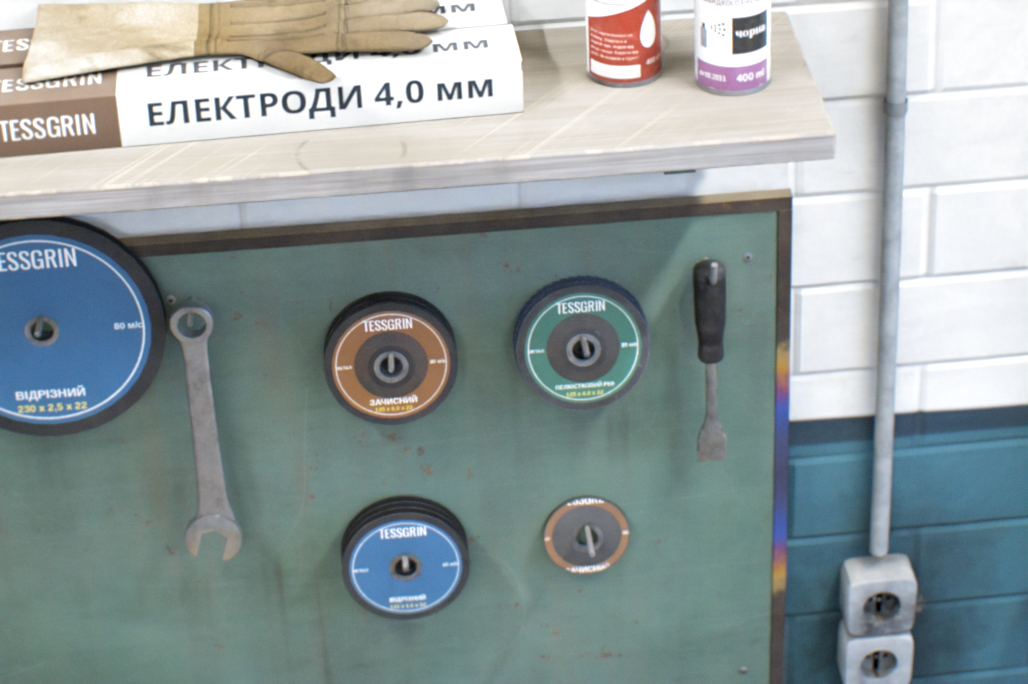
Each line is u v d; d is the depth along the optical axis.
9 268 2.455
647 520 2.646
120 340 2.492
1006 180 2.525
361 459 2.598
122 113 2.252
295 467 2.599
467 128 2.261
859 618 2.699
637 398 2.579
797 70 2.318
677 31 2.400
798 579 2.727
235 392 2.557
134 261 2.457
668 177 2.505
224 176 2.212
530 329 2.507
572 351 2.528
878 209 2.529
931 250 2.554
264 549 2.643
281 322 2.523
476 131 2.255
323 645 2.701
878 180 2.516
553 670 2.729
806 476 2.667
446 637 2.703
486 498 2.626
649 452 2.609
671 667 2.734
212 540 2.635
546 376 2.519
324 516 2.627
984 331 2.598
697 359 2.562
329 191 2.219
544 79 2.332
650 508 2.640
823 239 2.541
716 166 2.224
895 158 2.476
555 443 2.599
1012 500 2.693
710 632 2.715
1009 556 2.726
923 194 2.524
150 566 2.647
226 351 2.536
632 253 2.505
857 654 2.720
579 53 2.373
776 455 2.615
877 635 2.716
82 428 2.531
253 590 2.665
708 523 2.651
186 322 2.519
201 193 2.215
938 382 2.624
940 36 2.451
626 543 2.641
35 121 2.250
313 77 2.228
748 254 2.509
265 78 2.255
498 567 2.665
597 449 2.605
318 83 2.253
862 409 2.635
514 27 2.430
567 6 2.420
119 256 2.455
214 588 2.662
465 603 2.684
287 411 2.569
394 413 2.524
